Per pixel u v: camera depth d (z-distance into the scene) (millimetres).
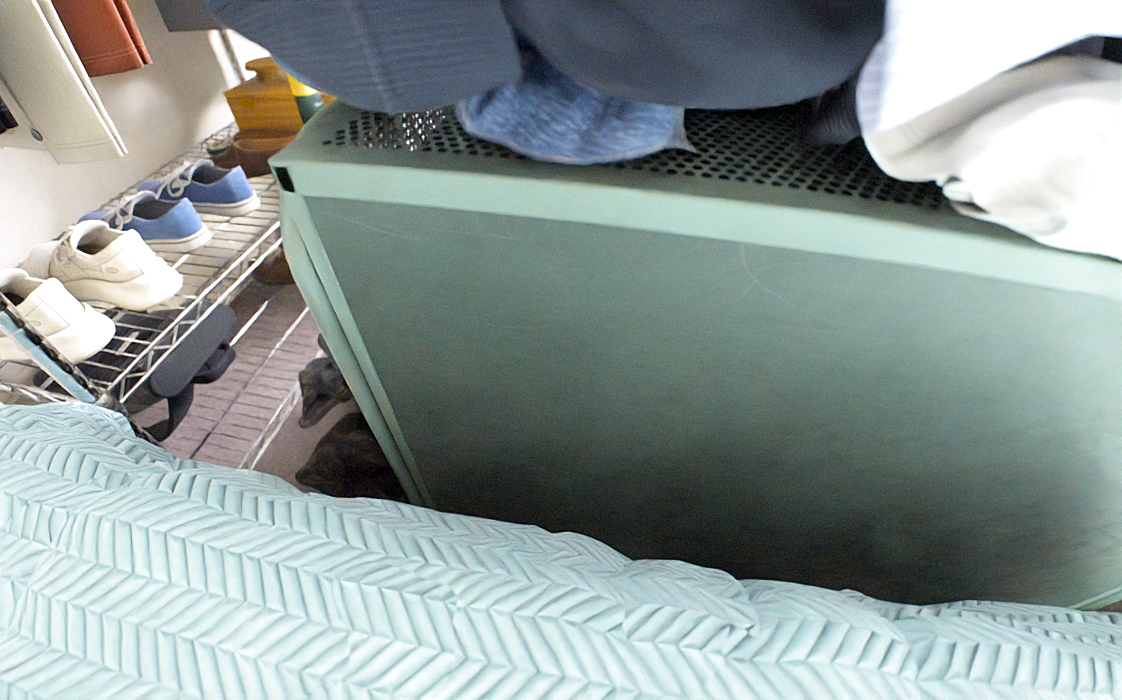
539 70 223
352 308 318
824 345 263
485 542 296
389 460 477
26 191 722
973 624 241
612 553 344
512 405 368
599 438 379
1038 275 203
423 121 273
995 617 264
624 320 279
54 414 391
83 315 545
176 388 672
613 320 281
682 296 258
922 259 211
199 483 291
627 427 360
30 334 432
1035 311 218
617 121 205
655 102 191
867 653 217
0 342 532
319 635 227
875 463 335
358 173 237
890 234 206
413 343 334
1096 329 216
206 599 233
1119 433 264
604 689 210
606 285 262
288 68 231
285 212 277
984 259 204
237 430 935
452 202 240
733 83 186
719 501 419
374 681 215
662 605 247
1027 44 128
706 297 255
